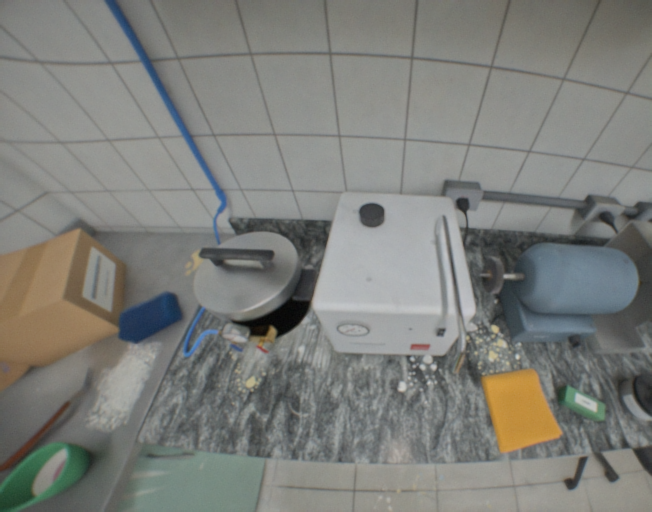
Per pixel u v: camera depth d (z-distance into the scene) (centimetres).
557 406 49.4
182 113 44.2
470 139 50.4
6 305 37.4
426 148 52.3
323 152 53.0
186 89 40.7
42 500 32.9
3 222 50.0
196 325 54.8
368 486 103.0
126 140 47.6
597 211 59.4
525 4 31.8
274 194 62.3
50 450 33.9
